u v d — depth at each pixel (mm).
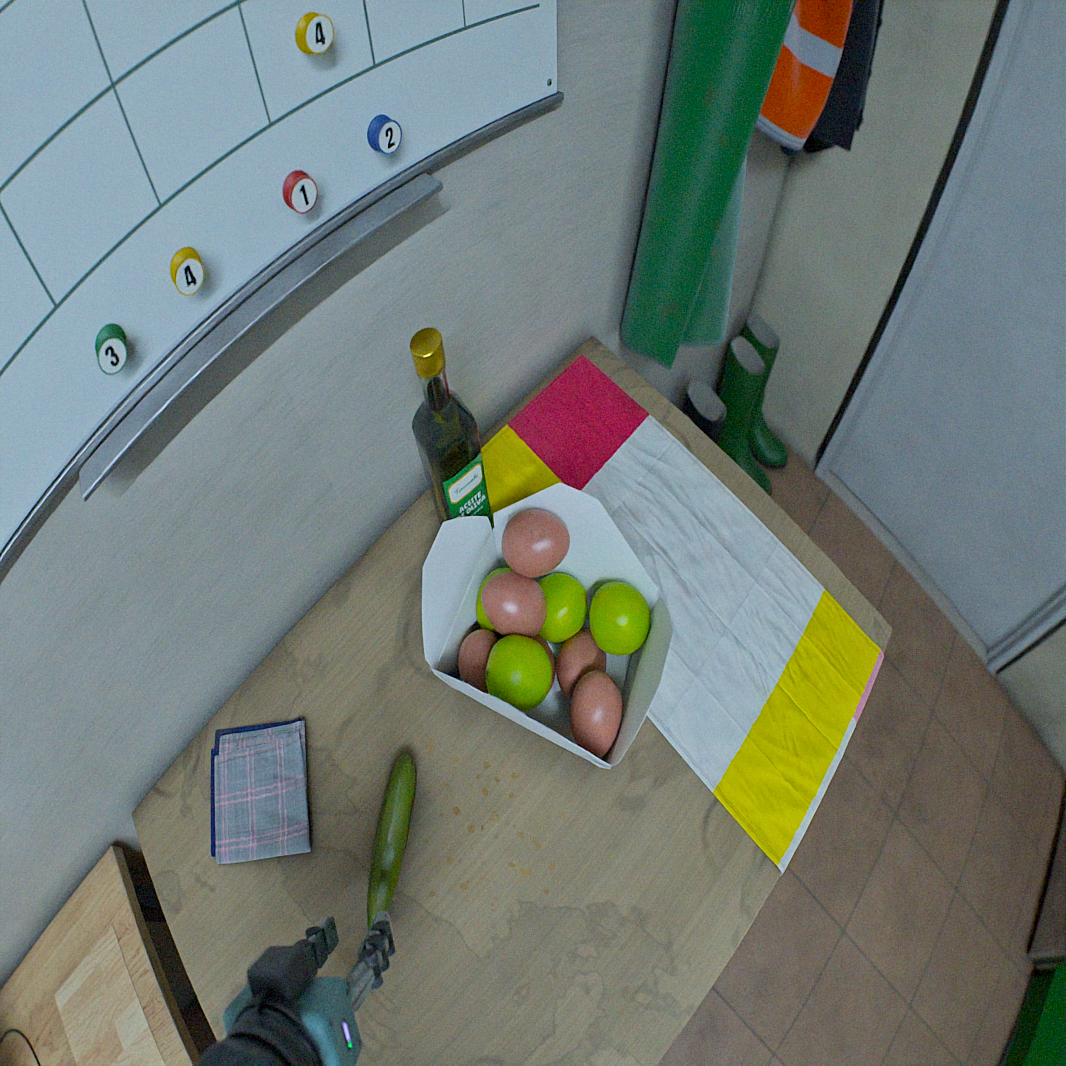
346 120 347
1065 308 699
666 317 841
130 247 262
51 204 197
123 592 398
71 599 346
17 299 203
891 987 935
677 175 654
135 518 379
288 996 233
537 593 524
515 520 521
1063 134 525
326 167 358
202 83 242
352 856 512
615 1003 443
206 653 534
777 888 1098
